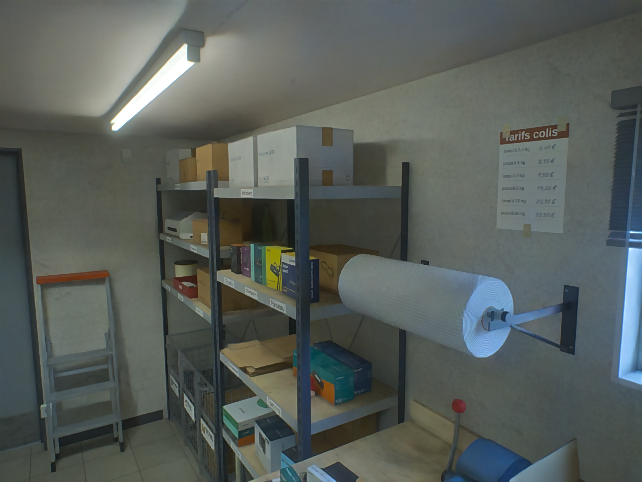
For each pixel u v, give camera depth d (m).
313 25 1.085
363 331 2.010
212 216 2.198
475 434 1.486
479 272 1.444
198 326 3.560
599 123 1.105
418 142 1.636
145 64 1.406
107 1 0.942
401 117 1.703
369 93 1.840
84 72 1.495
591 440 1.176
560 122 1.184
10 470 2.838
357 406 1.674
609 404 1.131
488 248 1.409
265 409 2.231
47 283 2.964
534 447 1.320
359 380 1.766
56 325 3.017
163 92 1.800
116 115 2.119
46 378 2.850
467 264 1.484
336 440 1.867
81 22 1.057
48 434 3.057
